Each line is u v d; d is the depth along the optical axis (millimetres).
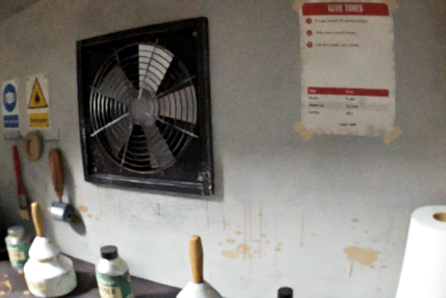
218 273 622
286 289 496
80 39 679
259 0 518
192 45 576
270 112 540
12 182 864
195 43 573
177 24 565
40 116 761
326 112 503
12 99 808
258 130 552
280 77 525
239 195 582
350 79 480
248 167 568
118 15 630
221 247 611
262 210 569
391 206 480
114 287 554
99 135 698
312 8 485
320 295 546
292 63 514
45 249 613
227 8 542
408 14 428
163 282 681
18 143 823
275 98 533
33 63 755
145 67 638
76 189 744
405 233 475
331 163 512
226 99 566
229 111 567
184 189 605
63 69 711
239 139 567
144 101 639
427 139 444
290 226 553
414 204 464
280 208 556
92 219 737
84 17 668
